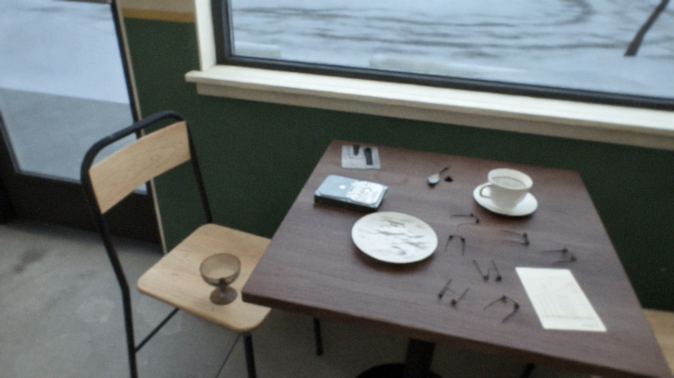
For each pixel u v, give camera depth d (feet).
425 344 3.831
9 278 6.138
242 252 4.400
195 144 5.271
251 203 5.490
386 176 3.850
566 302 2.612
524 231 3.217
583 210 3.484
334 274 2.759
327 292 2.623
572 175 3.976
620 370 2.228
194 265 4.214
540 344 2.346
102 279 6.180
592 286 2.742
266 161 5.149
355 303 2.555
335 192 3.431
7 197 7.070
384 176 3.849
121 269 3.819
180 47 4.727
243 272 4.153
